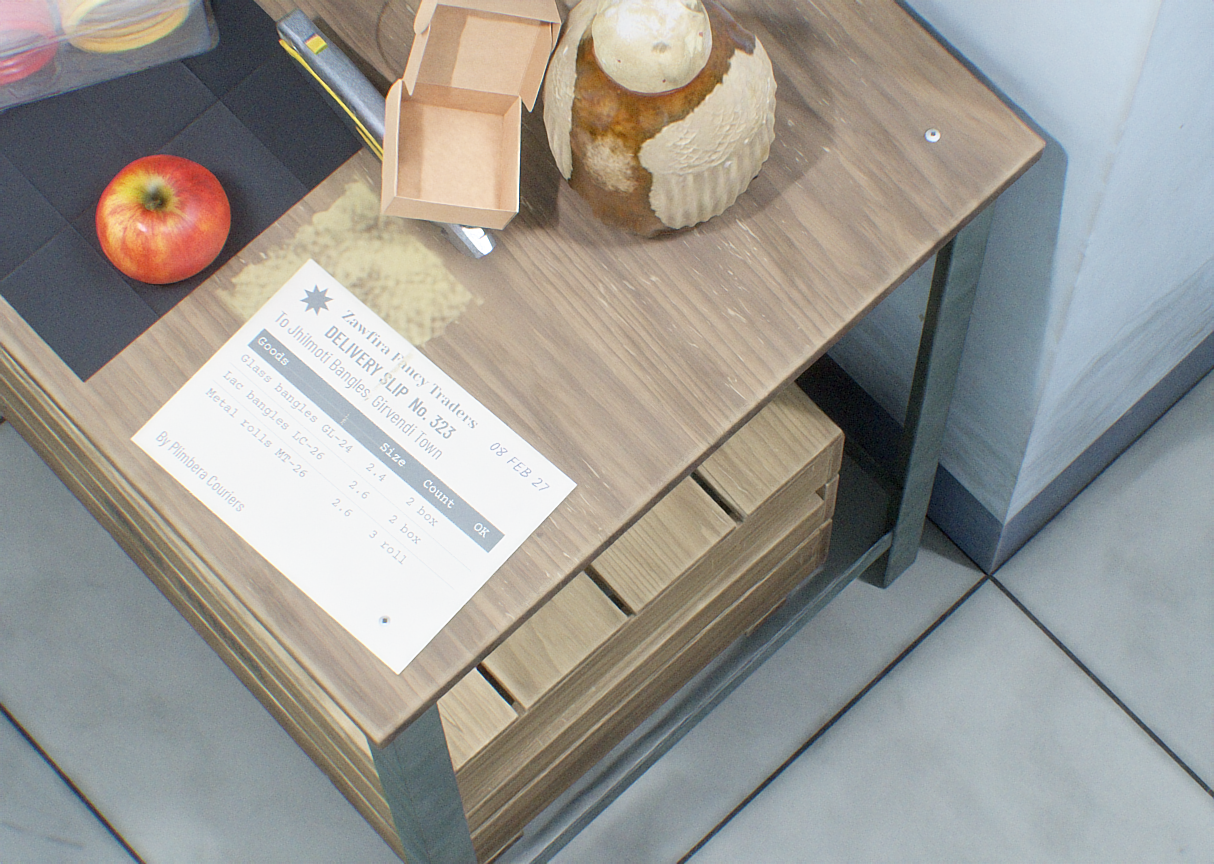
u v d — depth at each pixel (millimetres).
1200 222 2126
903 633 2513
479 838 2360
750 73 1700
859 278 1790
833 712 2493
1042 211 1947
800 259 1794
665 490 1759
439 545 1741
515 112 1763
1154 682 2498
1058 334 2064
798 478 2244
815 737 2487
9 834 2468
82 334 1783
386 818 2315
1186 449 2559
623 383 1771
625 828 2465
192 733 2492
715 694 2364
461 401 1768
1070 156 1859
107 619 2522
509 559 1739
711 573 2267
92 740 2491
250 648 2263
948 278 1947
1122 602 2519
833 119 1821
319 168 1813
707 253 1795
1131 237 2003
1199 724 2487
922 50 1834
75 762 2486
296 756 2486
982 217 1899
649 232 1771
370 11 1845
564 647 2188
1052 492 2465
